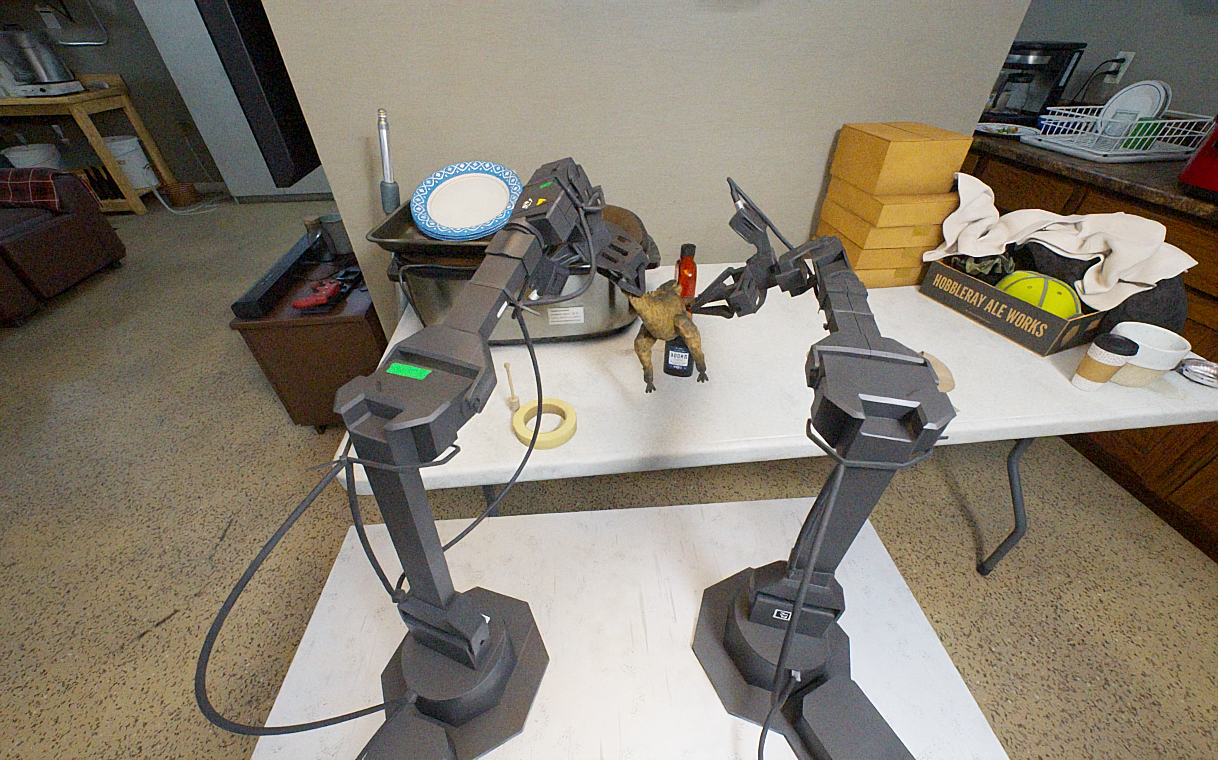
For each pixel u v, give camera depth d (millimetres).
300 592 1364
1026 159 1794
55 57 3349
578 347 1060
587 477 1701
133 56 3755
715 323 1142
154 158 4111
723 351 1047
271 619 1303
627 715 577
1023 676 1190
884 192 1159
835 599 514
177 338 2431
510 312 976
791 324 1138
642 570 728
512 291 470
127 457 1779
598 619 669
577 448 814
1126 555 1455
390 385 392
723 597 685
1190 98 1789
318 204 4133
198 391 2090
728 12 1097
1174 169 1593
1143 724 1109
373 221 1281
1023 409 893
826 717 530
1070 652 1234
